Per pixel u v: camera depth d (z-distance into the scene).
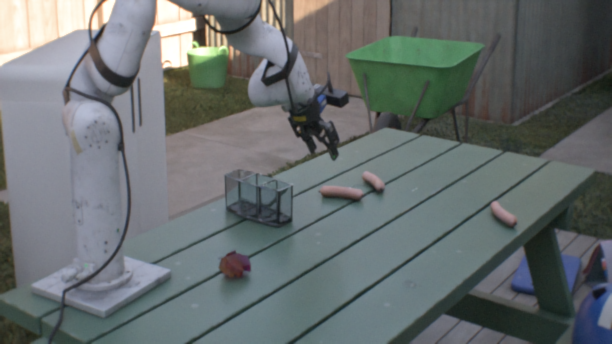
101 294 1.617
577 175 2.332
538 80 6.218
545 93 6.368
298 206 2.110
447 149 2.567
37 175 2.955
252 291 1.669
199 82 6.923
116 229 1.641
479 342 3.083
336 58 6.660
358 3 6.436
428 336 3.128
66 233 2.996
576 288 3.492
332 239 1.914
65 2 6.474
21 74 2.881
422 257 1.820
